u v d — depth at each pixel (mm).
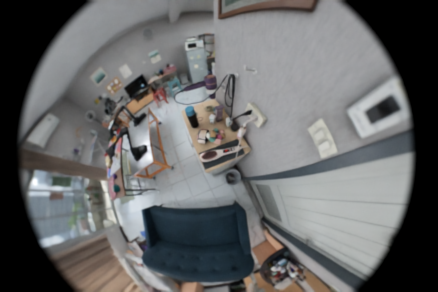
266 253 538
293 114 207
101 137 1107
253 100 377
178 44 841
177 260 310
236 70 326
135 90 1326
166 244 514
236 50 207
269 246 660
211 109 727
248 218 1076
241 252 428
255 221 1046
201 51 1069
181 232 653
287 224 473
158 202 1150
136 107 1688
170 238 603
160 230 632
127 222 860
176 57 1227
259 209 1112
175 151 1433
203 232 668
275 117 304
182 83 2078
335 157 80
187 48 920
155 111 1781
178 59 1321
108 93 713
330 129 85
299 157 249
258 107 374
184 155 1410
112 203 939
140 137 908
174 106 1781
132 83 1069
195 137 661
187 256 396
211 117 624
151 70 1200
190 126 693
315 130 137
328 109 70
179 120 1633
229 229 680
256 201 1162
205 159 568
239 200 1186
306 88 104
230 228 684
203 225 700
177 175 1310
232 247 531
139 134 925
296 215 362
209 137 572
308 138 181
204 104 771
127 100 1358
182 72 1840
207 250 513
